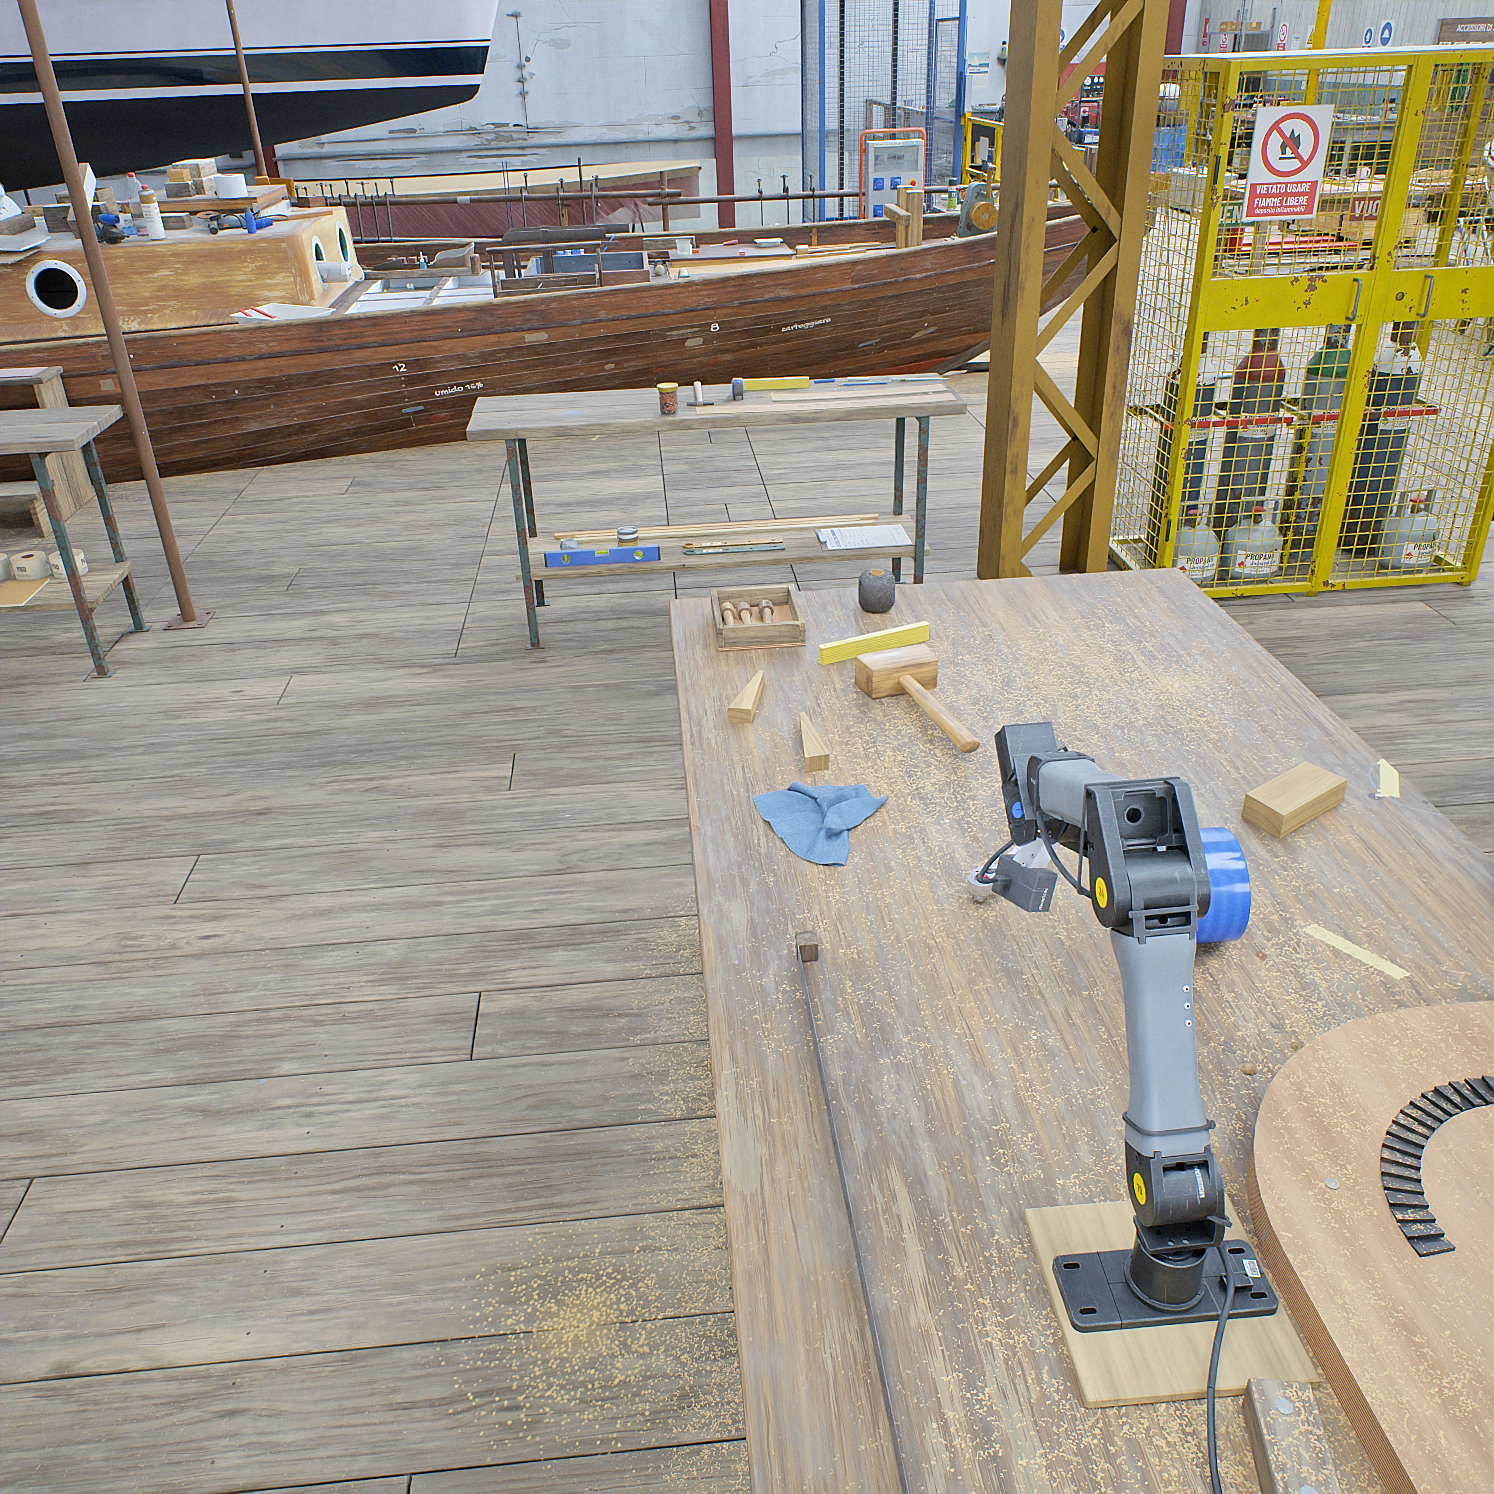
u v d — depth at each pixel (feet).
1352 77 47.937
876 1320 3.791
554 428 13.419
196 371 20.396
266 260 21.993
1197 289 13.389
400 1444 6.311
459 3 44.555
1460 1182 3.991
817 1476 3.386
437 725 13.041
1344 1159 4.086
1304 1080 4.397
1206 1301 3.729
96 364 19.962
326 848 11.080
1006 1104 4.538
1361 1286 3.675
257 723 13.208
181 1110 8.367
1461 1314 3.586
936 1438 3.467
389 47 44.823
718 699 7.406
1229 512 15.998
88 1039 9.009
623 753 12.399
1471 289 13.560
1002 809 6.260
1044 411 23.037
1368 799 6.234
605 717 13.079
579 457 21.396
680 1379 6.570
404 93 45.934
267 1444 6.333
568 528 18.251
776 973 5.215
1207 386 15.123
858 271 22.766
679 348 22.824
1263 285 13.343
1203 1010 4.938
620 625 15.140
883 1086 4.635
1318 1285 3.682
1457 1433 3.285
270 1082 8.570
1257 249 30.431
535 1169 7.834
